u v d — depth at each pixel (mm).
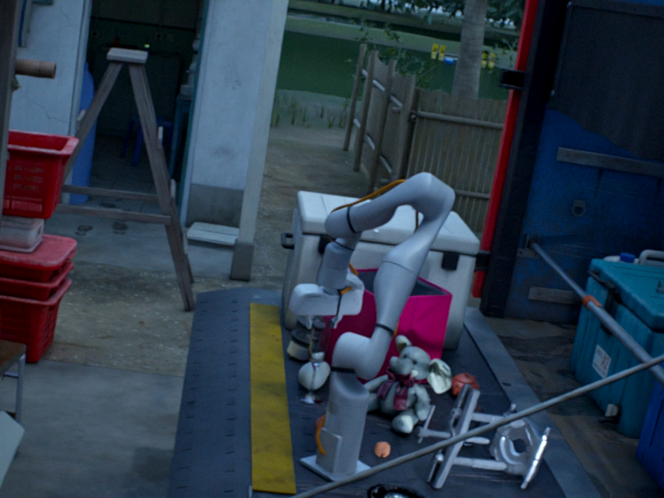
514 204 3879
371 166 9656
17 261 4567
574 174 3902
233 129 7461
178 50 10942
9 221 4618
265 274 6757
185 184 7623
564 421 3069
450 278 3477
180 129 9620
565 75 3598
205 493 2375
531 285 4008
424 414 2828
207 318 3583
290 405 2890
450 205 2531
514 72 3848
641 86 2900
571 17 3617
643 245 3997
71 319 5406
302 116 13978
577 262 3996
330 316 3217
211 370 3113
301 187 9656
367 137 10757
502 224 3902
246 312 3606
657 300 3044
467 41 14352
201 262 6798
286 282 3700
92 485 3766
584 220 3953
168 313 5739
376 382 2950
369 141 10529
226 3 7219
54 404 4380
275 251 7341
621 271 3334
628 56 3027
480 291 4120
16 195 4892
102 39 10851
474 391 2479
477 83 14527
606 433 3022
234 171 7543
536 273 3996
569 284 3423
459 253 3476
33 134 4844
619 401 3065
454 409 2501
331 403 2483
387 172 9432
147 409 4491
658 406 2770
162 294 6041
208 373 3093
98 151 9891
